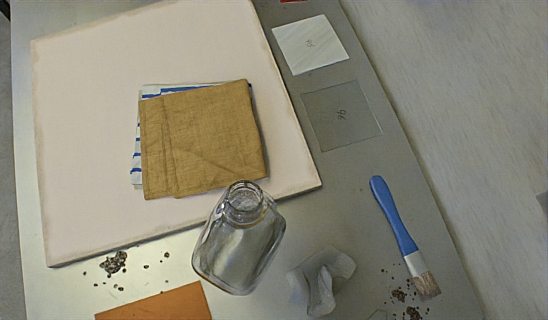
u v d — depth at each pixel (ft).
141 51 1.881
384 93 1.842
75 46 1.903
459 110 1.362
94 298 1.508
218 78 1.815
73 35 1.930
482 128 1.259
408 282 1.523
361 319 1.475
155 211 1.586
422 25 1.429
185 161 1.620
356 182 1.681
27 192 1.674
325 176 1.692
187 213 1.583
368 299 1.502
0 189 4.408
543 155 1.020
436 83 1.460
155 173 1.614
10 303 3.929
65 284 1.527
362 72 1.885
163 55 1.869
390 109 1.810
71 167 1.660
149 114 1.721
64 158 1.676
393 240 1.587
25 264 1.556
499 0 1.014
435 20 1.337
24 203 1.655
